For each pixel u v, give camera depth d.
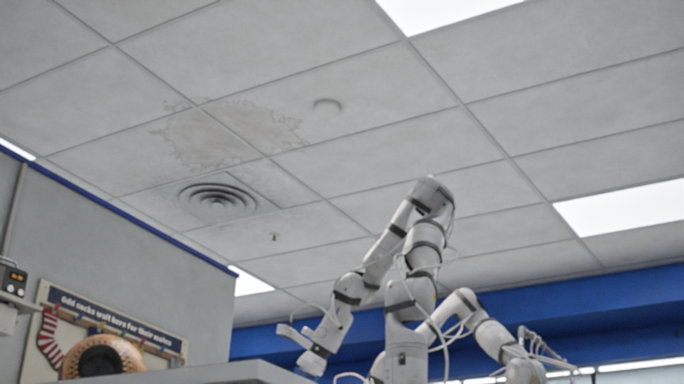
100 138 4.727
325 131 4.535
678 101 4.070
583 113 4.225
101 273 3.880
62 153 4.913
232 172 5.024
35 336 3.468
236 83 4.161
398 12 3.588
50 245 3.654
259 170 4.982
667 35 3.614
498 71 3.945
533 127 4.376
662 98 4.057
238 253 6.177
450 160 4.745
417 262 1.969
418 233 2.027
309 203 5.342
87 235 3.851
